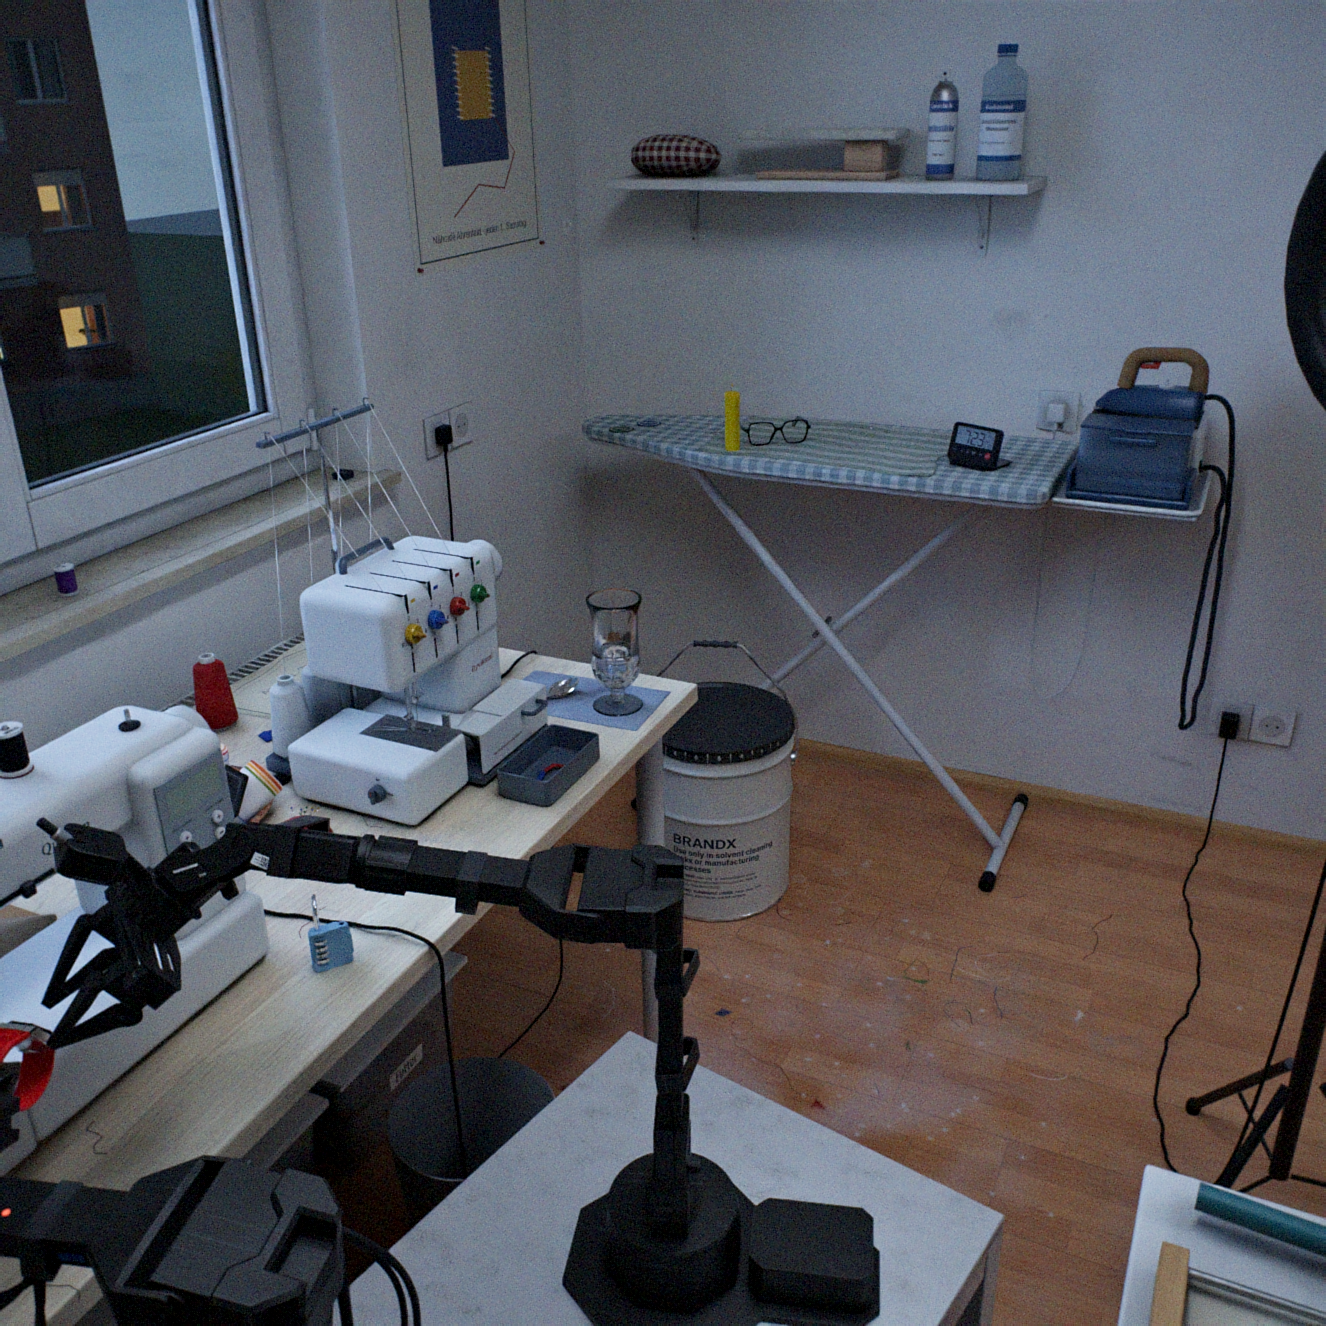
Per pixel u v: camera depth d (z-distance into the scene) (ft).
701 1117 4.663
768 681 10.088
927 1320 3.886
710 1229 3.882
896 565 9.985
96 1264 2.393
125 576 6.600
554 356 10.063
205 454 7.368
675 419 9.703
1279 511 8.623
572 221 9.979
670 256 9.828
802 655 9.857
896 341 9.316
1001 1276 6.191
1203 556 8.950
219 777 4.272
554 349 10.046
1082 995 8.049
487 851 5.214
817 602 10.410
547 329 9.903
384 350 8.151
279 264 7.657
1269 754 9.276
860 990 8.141
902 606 10.095
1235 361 8.392
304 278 7.934
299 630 7.847
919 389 9.377
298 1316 2.393
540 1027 7.892
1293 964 8.278
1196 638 9.187
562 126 9.626
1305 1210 6.506
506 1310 3.951
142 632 6.721
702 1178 4.062
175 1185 2.551
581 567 11.045
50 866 3.803
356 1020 4.308
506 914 8.970
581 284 10.248
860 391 9.577
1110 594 9.337
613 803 10.309
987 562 9.653
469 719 5.712
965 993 8.091
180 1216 2.532
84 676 6.426
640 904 3.371
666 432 9.355
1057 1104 7.208
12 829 3.676
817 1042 7.713
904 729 9.420
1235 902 8.903
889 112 8.739
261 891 4.992
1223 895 8.981
